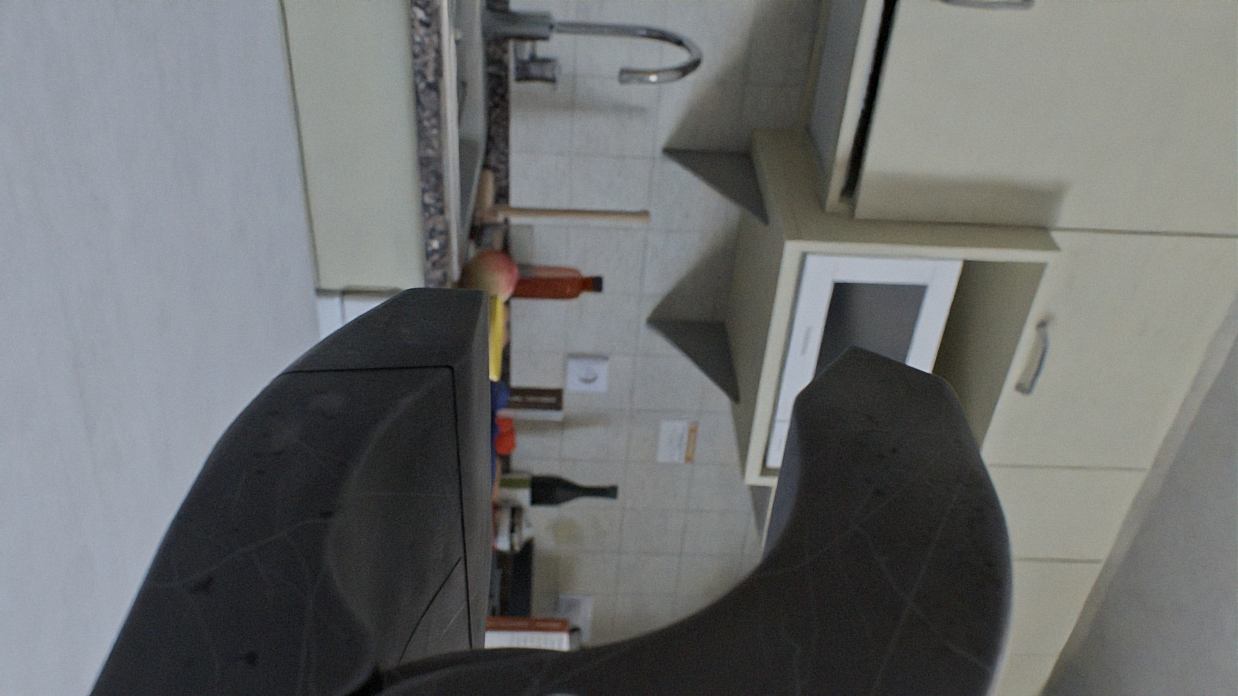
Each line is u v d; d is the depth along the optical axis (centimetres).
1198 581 228.3
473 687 9.1
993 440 180.6
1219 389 223.4
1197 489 229.9
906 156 155.9
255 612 9.6
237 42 93.8
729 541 252.3
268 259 105.9
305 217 131.9
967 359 189.8
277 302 109.7
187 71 81.9
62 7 61.7
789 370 172.2
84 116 64.9
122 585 73.0
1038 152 156.0
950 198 160.3
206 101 86.4
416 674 10.7
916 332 168.1
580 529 248.7
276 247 108.6
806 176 173.8
